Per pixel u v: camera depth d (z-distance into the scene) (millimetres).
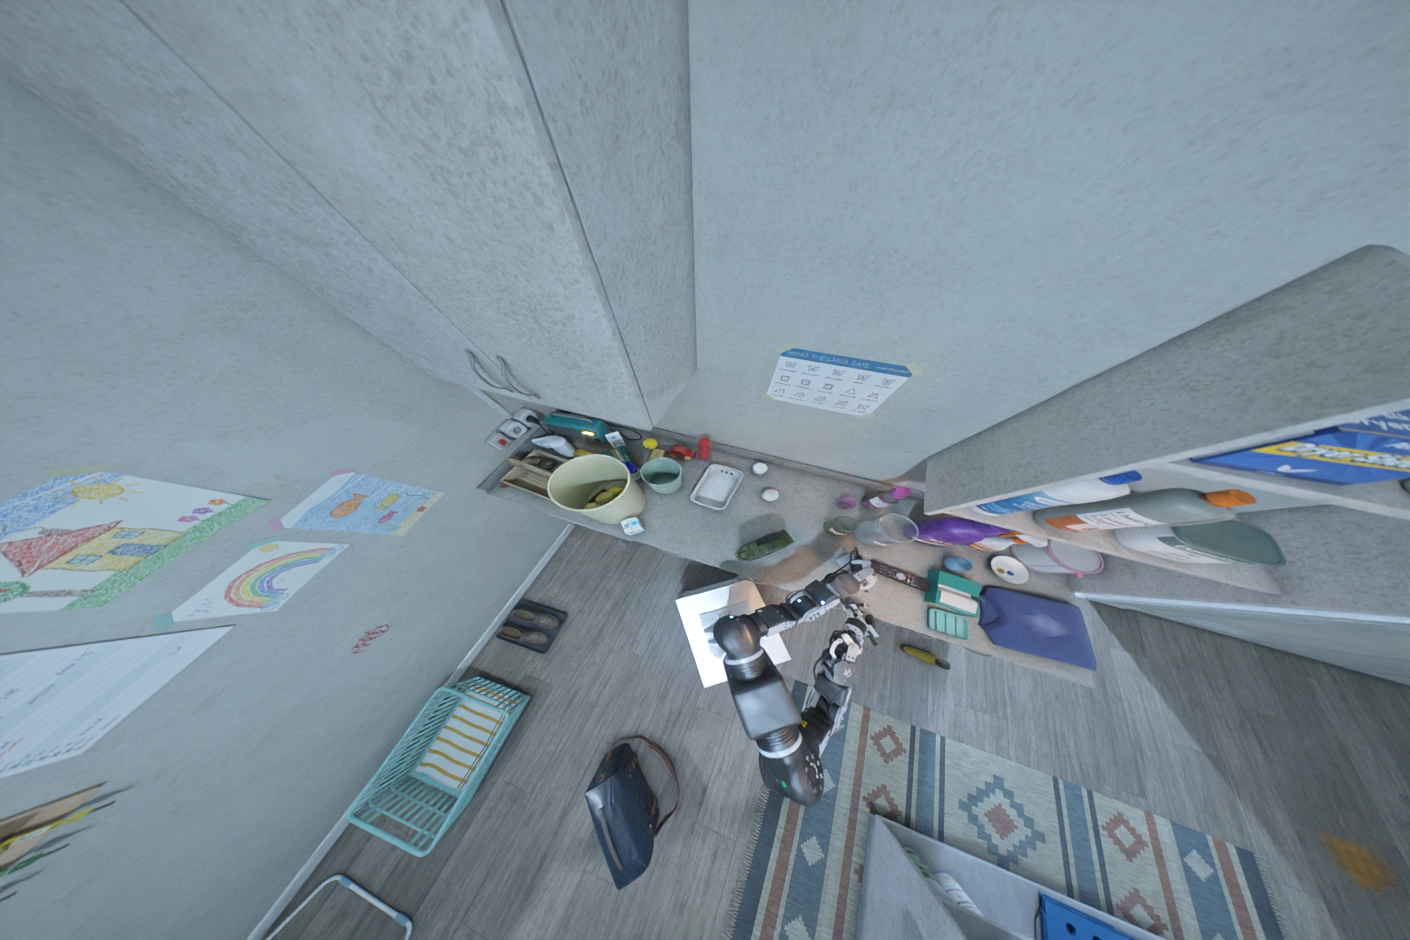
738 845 1198
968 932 857
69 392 409
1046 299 417
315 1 183
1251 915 1090
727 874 1157
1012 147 304
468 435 990
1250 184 282
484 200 273
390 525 881
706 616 1265
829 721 642
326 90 227
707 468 1212
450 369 699
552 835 1218
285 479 638
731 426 1058
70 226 369
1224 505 455
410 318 525
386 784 1208
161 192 408
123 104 293
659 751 1329
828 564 991
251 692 746
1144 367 431
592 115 243
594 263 318
